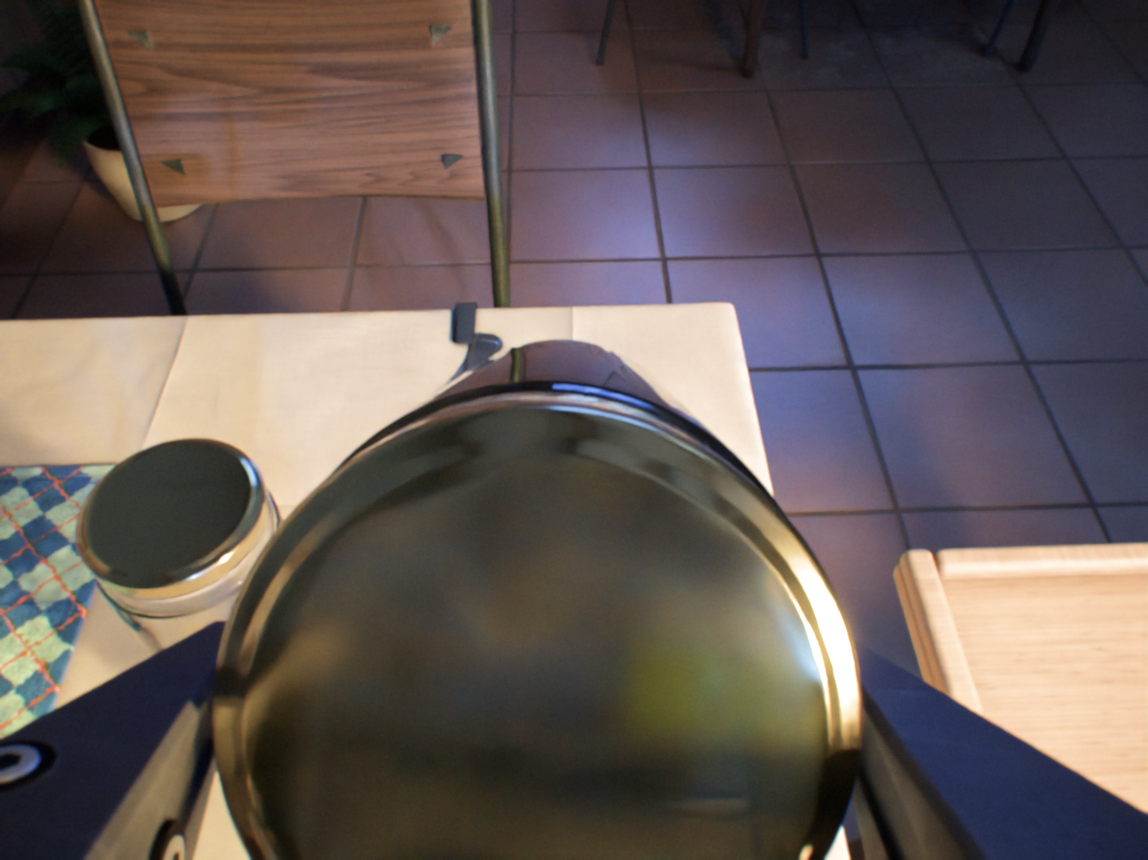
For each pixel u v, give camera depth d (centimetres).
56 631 45.7
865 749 10.5
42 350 58.8
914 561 48.7
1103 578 49.6
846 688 9.3
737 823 9.3
